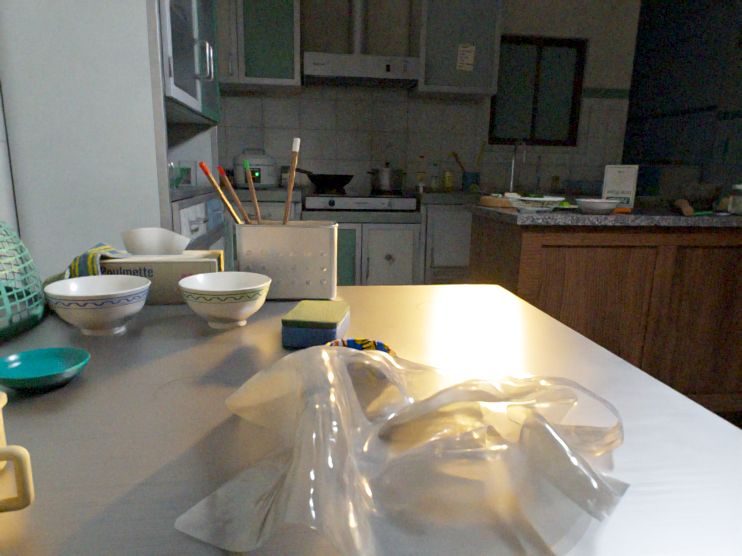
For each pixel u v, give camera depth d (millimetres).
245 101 3539
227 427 408
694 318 1869
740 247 1830
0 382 448
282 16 3155
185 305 765
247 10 3125
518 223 1681
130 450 372
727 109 5044
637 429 419
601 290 1801
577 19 3703
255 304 652
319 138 3650
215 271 770
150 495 322
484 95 3478
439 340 631
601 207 1730
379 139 3702
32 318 650
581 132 3879
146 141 1427
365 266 3306
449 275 3391
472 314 750
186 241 806
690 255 1813
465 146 3787
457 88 3367
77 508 309
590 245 1760
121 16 1355
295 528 295
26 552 273
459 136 3766
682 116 5624
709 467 367
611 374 534
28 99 1370
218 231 2198
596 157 3926
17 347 576
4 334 599
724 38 5073
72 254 1467
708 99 5275
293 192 3130
